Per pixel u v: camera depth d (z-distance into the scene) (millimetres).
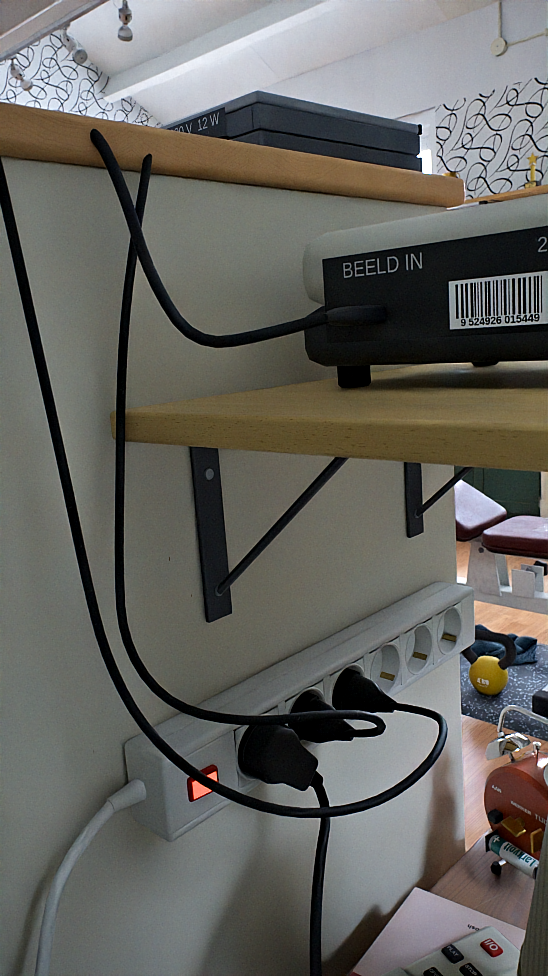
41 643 442
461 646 711
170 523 503
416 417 325
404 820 738
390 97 4590
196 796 479
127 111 5692
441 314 428
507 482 4136
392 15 4340
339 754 656
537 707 2167
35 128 402
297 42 4731
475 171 4321
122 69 5443
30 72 5134
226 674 551
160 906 524
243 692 541
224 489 535
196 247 501
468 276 413
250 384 545
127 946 506
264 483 564
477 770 1949
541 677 2394
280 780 507
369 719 458
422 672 665
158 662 505
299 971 639
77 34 5216
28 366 423
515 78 4083
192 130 610
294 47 4777
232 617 551
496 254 401
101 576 468
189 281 499
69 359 441
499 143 4201
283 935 621
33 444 429
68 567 451
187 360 503
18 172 410
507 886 704
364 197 621
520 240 391
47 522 439
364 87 4694
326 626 629
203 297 508
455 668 786
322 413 365
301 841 628
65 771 461
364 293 460
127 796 472
